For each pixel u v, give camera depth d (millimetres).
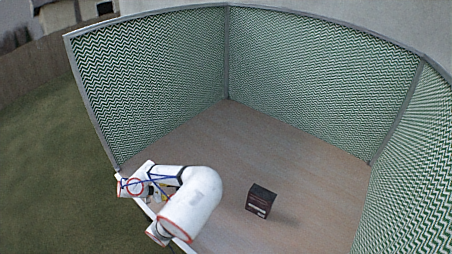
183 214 456
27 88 4632
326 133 1476
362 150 1299
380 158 1125
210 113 1839
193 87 1629
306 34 1190
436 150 418
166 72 1343
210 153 1444
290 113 1634
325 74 1250
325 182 1202
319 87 1334
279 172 1293
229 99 2033
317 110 1439
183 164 1364
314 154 1409
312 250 861
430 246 253
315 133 1552
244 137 1575
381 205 747
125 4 2550
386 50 858
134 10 2477
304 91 1439
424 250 269
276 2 1255
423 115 610
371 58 957
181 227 435
